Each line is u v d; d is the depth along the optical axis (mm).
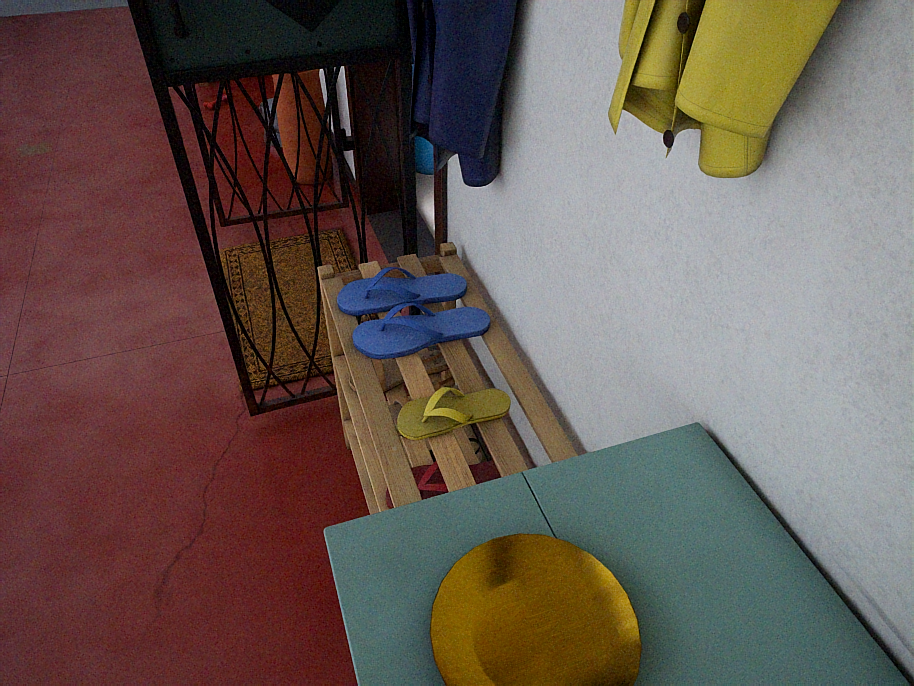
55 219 2581
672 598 581
